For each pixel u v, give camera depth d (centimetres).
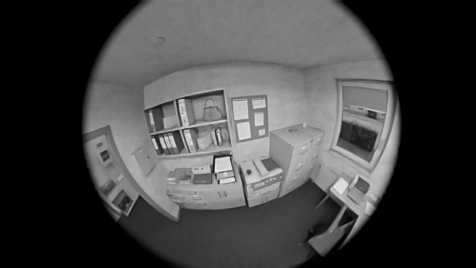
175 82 100.0
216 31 41.6
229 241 48.1
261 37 54.8
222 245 38.3
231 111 128.7
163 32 19.2
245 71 120.1
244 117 135.6
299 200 108.6
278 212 98.8
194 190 91.8
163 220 50.0
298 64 114.1
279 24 32.2
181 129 93.3
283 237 42.1
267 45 69.4
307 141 99.9
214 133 111.7
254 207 122.3
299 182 131.2
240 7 18.5
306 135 113.1
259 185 99.8
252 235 59.8
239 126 137.2
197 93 86.6
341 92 74.4
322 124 125.0
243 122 137.2
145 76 58.8
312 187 124.6
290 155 101.1
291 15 18.7
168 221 54.4
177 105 88.2
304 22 20.6
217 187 97.6
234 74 118.0
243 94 128.3
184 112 88.3
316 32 25.1
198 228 65.8
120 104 34.4
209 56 84.5
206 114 107.7
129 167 37.6
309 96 146.0
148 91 87.5
